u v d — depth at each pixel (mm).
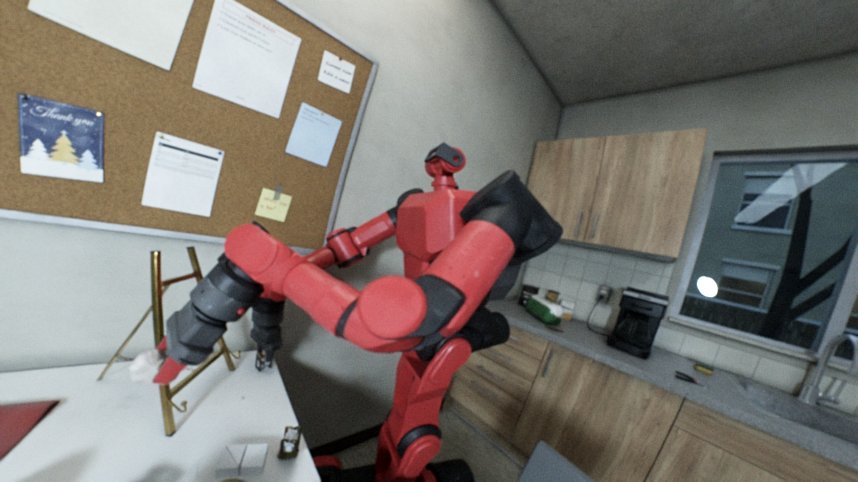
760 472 611
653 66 1219
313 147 752
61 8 356
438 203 489
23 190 380
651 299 1021
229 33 532
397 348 313
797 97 934
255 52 579
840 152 864
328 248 767
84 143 421
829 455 513
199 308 309
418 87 962
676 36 1012
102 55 408
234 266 340
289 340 851
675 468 757
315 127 740
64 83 384
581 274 1631
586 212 1378
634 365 909
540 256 1876
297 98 683
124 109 450
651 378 841
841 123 837
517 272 626
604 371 996
